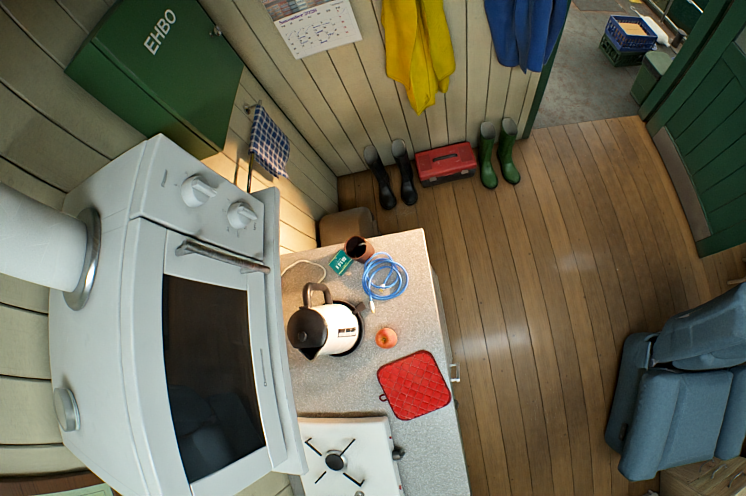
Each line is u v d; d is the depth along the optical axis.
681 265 1.561
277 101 1.292
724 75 1.027
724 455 0.651
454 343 1.627
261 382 0.359
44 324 0.192
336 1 0.860
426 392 0.758
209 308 0.314
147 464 0.131
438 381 0.766
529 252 1.758
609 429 1.176
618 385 1.282
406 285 0.882
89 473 0.134
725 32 0.890
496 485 1.262
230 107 0.718
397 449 0.709
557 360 1.507
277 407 0.385
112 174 0.258
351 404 0.774
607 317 1.546
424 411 0.738
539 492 1.198
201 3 0.705
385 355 0.820
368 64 1.213
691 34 1.160
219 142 0.658
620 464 0.878
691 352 0.843
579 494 1.139
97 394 0.155
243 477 0.235
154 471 0.129
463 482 0.646
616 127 1.986
